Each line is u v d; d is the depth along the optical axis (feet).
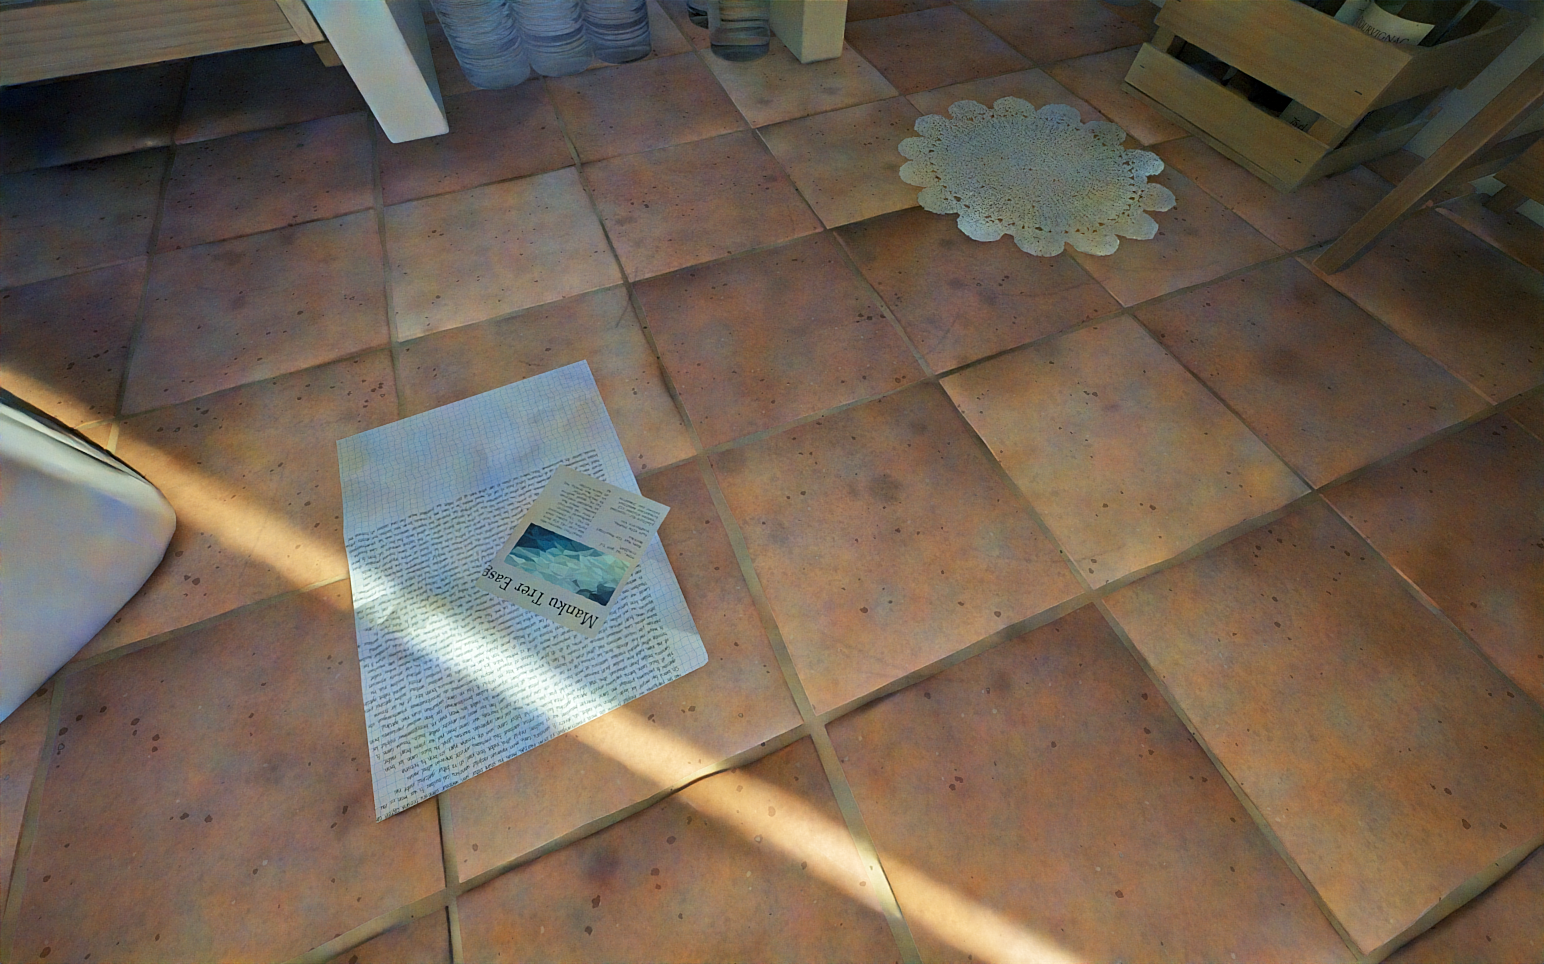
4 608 0.918
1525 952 0.897
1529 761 1.037
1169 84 2.109
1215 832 0.974
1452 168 1.398
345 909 0.905
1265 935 0.903
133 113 2.101
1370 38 1.599
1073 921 0.911
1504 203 1.849
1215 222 1.846
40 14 1.464
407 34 1.884
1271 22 1.779
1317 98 1.750
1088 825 0.979
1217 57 1.943
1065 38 2.505
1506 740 1.055
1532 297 1.679
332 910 0.904
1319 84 1.733
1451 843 0.971
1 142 1.998
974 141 2.040
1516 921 0.916
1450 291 1.689
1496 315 1.638
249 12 1.606
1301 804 0.998
